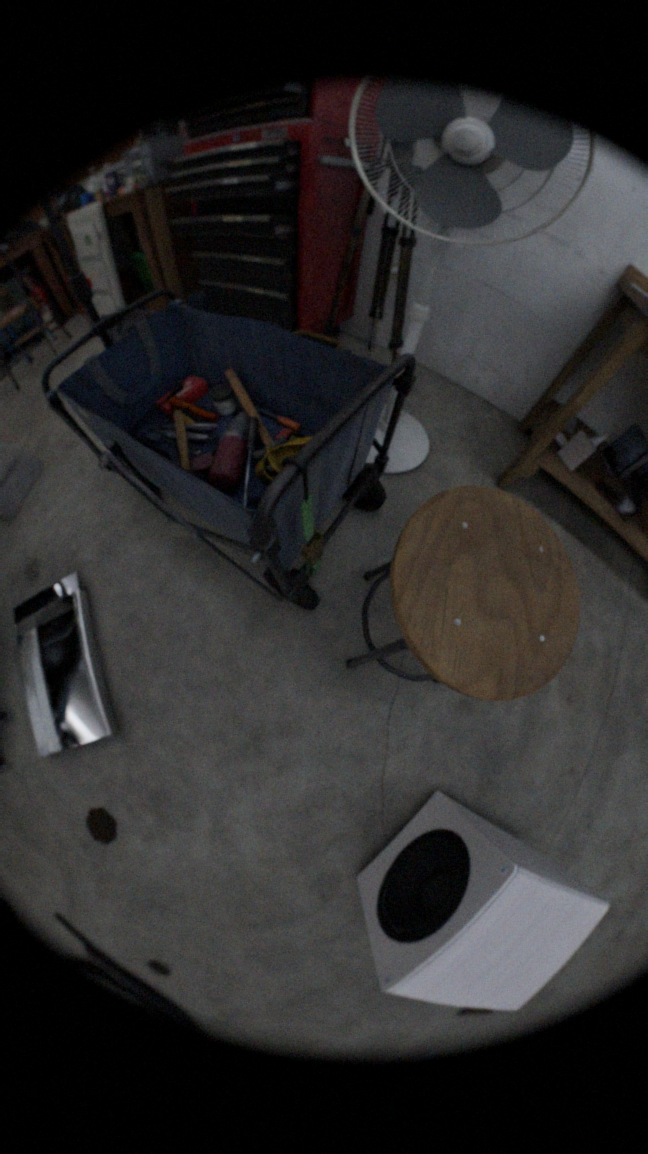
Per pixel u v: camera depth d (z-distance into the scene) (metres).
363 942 0.514
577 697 0.907
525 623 0.361
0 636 0.622
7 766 0.468
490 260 0.737
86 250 0.642
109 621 0.756
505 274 0.760
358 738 0.778
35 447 0.894
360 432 0.541
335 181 0.501
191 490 0.450
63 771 0.548
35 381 1.036
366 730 0.789
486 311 0.950
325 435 0.352
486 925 0.274
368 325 1.305
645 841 0.696
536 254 0.622
